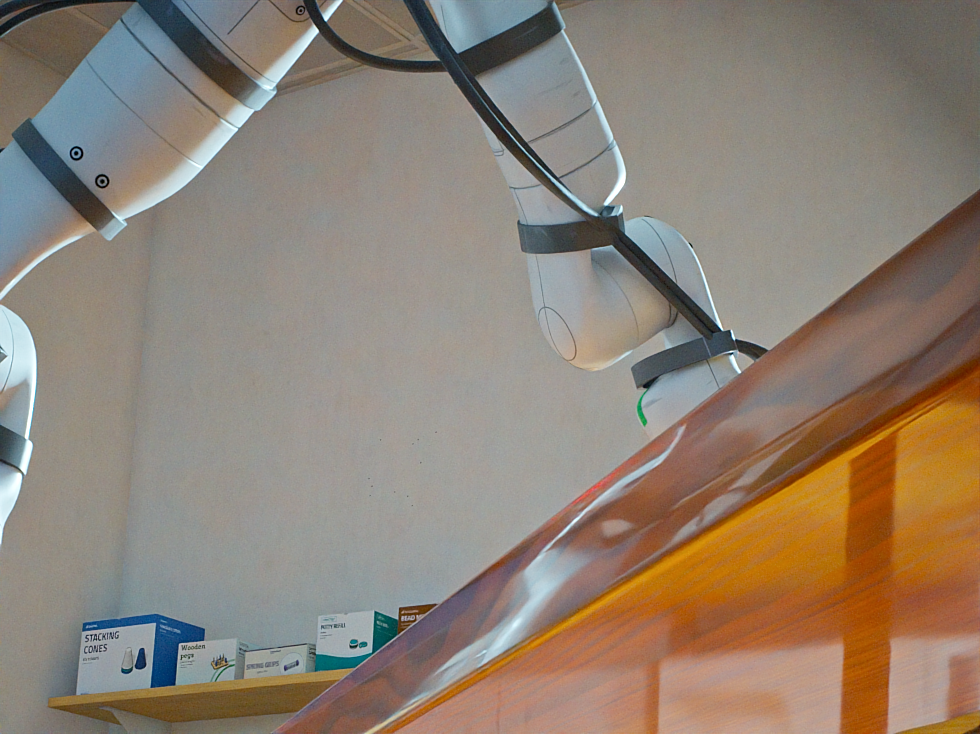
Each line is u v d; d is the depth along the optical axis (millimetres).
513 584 829
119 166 1221
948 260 512
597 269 1314
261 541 5131
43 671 5139
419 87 5160
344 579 4947
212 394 5346
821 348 577
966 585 687
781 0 4580
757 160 4523
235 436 5264
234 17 1200
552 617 777
